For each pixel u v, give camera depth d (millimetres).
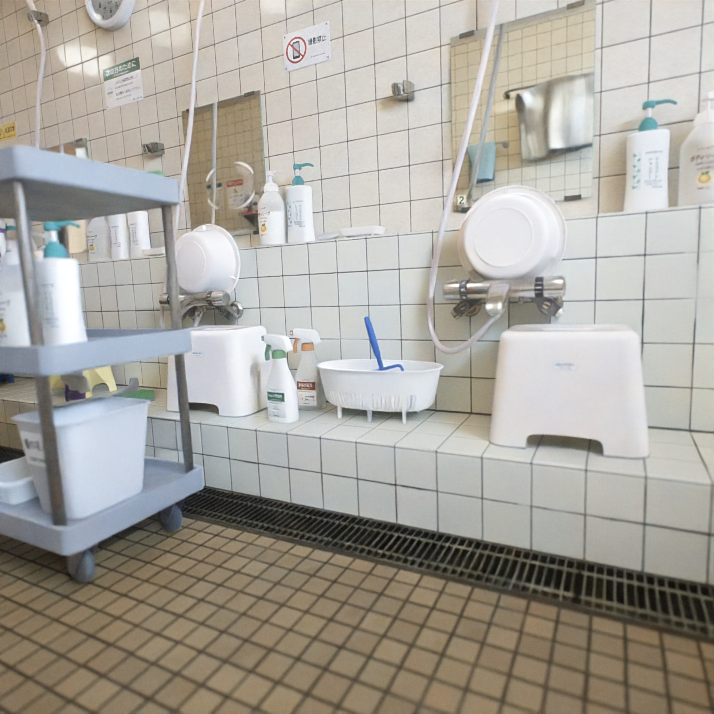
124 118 1933
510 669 712
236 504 1323
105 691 700
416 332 1391
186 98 1780
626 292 1142
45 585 967
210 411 1514
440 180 1403
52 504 887
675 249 1088
